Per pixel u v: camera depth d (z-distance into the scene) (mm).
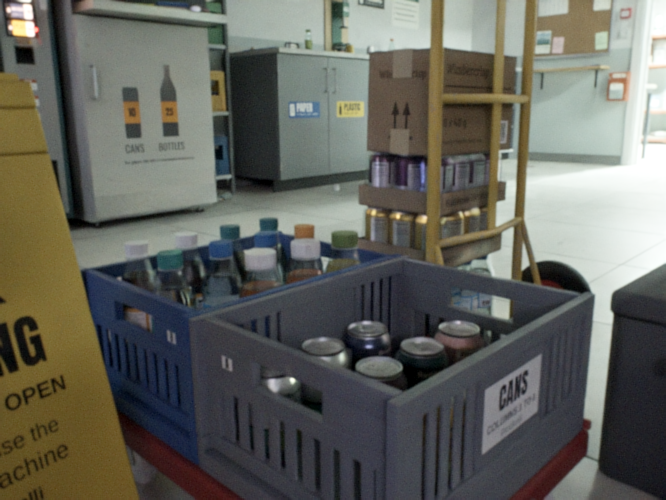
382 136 1259
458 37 6410
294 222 3045
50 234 656
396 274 932
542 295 774
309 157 4218
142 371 816
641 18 5416
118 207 2915
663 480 868
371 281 884
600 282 1957
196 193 3231
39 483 612
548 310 772
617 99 5586
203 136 3212
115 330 844
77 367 660
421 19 5893
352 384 521
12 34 2550
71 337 659
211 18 2944
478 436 585
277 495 624
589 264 2179
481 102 1187
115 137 2853
